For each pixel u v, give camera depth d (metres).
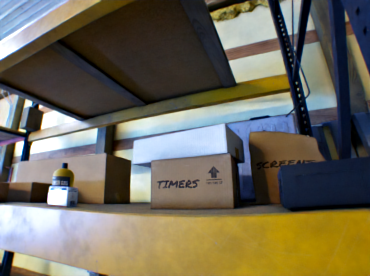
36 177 1.299
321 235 0.279
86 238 0.446
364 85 1.508
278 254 0.295
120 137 2.363
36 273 2.383
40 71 1.267
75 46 1.072
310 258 0.277
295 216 0.301
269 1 1.578
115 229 0.421
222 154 0.631
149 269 0.369
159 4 0.850
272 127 1.134
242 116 1.861
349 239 0.264
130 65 1.279
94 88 1.529
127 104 1.826
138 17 0.915
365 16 0.349
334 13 0.524
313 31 1.780
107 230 0.428
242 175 1.140
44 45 0.895
